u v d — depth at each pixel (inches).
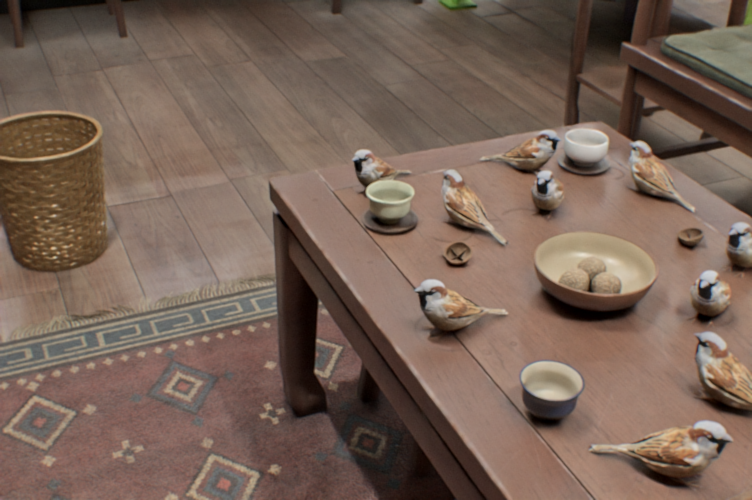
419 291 42.68
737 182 95.54
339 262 49.31
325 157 98.77
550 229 52.62
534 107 111.07
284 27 134.00
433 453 42.29
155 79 116.45
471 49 127.58
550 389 40.12
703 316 45.75
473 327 44.66
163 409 64.66
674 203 55.45
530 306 46.22
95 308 75.01
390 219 51.83
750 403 39.21
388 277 48.18
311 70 119.94
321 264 50.88
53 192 75.29
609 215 54.09
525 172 58.54
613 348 43.47
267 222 87.05
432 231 52.21
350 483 59.10
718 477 36.60
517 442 38.05
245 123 105.75
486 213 54.05
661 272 49.05
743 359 42.93
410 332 44.22
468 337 43.99
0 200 76.64
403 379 43.03
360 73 119.36
